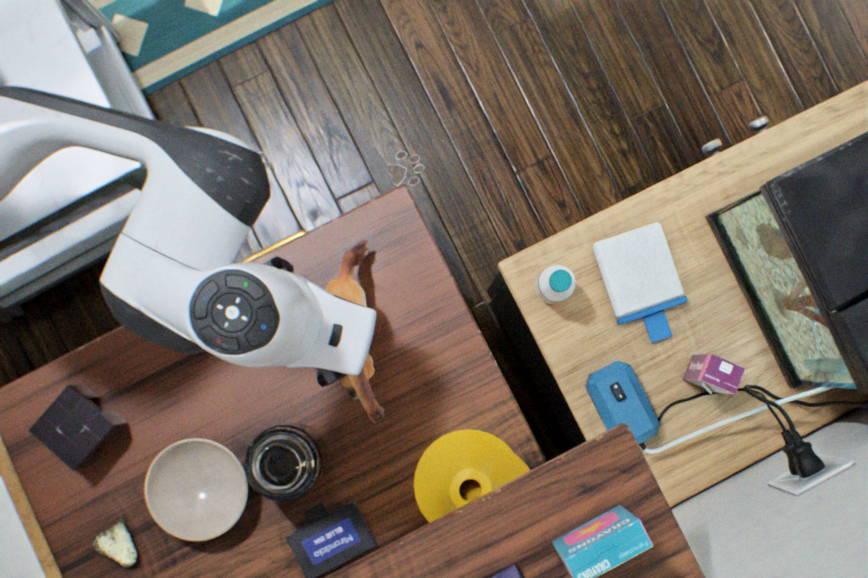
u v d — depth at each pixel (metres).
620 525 1.047
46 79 1.725
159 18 2.305
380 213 1.627
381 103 2.363
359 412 1.626
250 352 0.986
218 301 0.972
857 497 1.271
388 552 1.118
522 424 1.653
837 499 1.303
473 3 2.383
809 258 1.347
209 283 0.971
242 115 2.330
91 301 2.298
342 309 1.124
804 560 1.151
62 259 2.145
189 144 1.003
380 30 2.361
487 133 2.389
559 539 1.124
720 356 1.675
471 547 1.127
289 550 1.616
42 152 1.050
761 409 1.604
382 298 1.628
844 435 1.589
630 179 2.425
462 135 2.383
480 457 1.322
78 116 1.019
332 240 1.619
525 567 1.134
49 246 2.141
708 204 1.671
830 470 1.418
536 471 1.136
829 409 1.695
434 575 1.123
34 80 1.723
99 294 2.300
